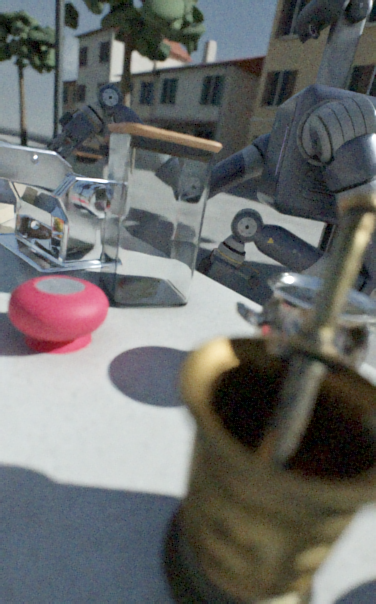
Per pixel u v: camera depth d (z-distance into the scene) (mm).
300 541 112
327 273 162
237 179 1021
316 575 131
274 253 704
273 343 173
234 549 122
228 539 122
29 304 278
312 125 634
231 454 98
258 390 173
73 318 283
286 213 788
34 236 598
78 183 468
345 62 768
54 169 438
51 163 432
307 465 171
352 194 165
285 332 266
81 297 297
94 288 322
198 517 132
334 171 631
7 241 560
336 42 750
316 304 160
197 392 132
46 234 619
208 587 147
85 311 290
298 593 132
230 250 713
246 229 689
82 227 499
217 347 160
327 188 753
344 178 624
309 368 152
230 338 166
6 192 871
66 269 493
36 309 276
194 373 140
